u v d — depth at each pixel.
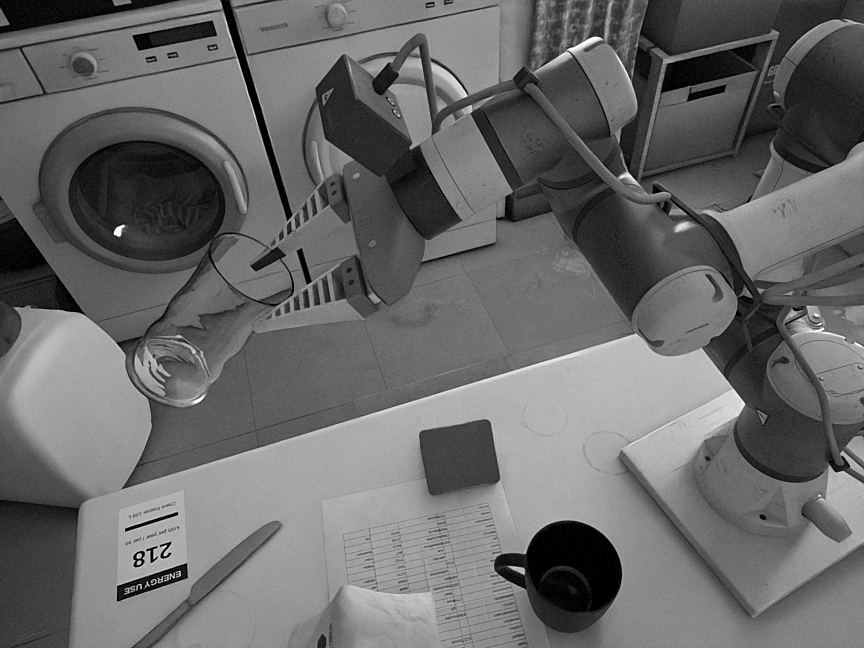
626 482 0.713
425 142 0.429
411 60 1.651
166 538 0.703
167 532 0.707
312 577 0.663
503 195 0.434
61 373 1.443
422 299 2.119
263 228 1.911
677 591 0.631
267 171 1.779
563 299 2.077
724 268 0.390
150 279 1.914
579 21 1.834
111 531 0.713
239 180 1.732
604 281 0.432
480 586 0.645
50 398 1.413
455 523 0.692
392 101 0.406
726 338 0.603
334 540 0.688
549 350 1.935
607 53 0.389
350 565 0.668
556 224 2.338
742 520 0.641
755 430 0.587
